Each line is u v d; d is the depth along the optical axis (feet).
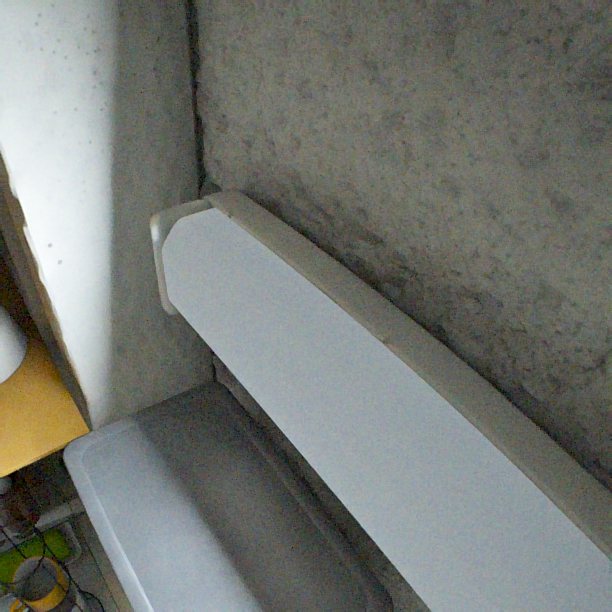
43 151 1.020
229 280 0.919
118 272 1.369
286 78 0.824
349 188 0.834
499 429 0.674
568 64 0.452
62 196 1.120
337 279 0.880
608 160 0.462
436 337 0.831
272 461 1.410
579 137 0.482
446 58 0.565
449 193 0.663
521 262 0.608
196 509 1.328
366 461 0.722
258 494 1.353
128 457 1.429
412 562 0.724
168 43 0.983
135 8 0.904
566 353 0.615
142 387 1.757
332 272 0.893
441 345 0.776
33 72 0.897
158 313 1.553
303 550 1.255
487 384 0.725
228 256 0.939
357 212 0.845
